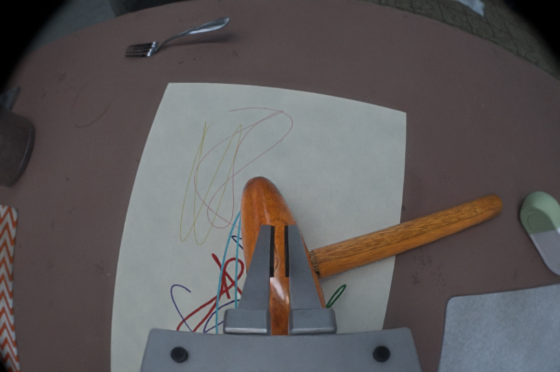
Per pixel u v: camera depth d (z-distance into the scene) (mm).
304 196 284
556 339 247
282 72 306
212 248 280
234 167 290
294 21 319
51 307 275
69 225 289
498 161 287
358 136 292
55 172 300
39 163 304
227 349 89
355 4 324
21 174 300
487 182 284
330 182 286
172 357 82
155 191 289
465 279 270
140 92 310
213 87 304
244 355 87
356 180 285
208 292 274
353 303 269
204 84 305
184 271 277
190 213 285
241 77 307
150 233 283
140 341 268
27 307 275
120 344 267
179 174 291
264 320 107
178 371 80
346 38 313
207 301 273
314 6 323
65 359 265
